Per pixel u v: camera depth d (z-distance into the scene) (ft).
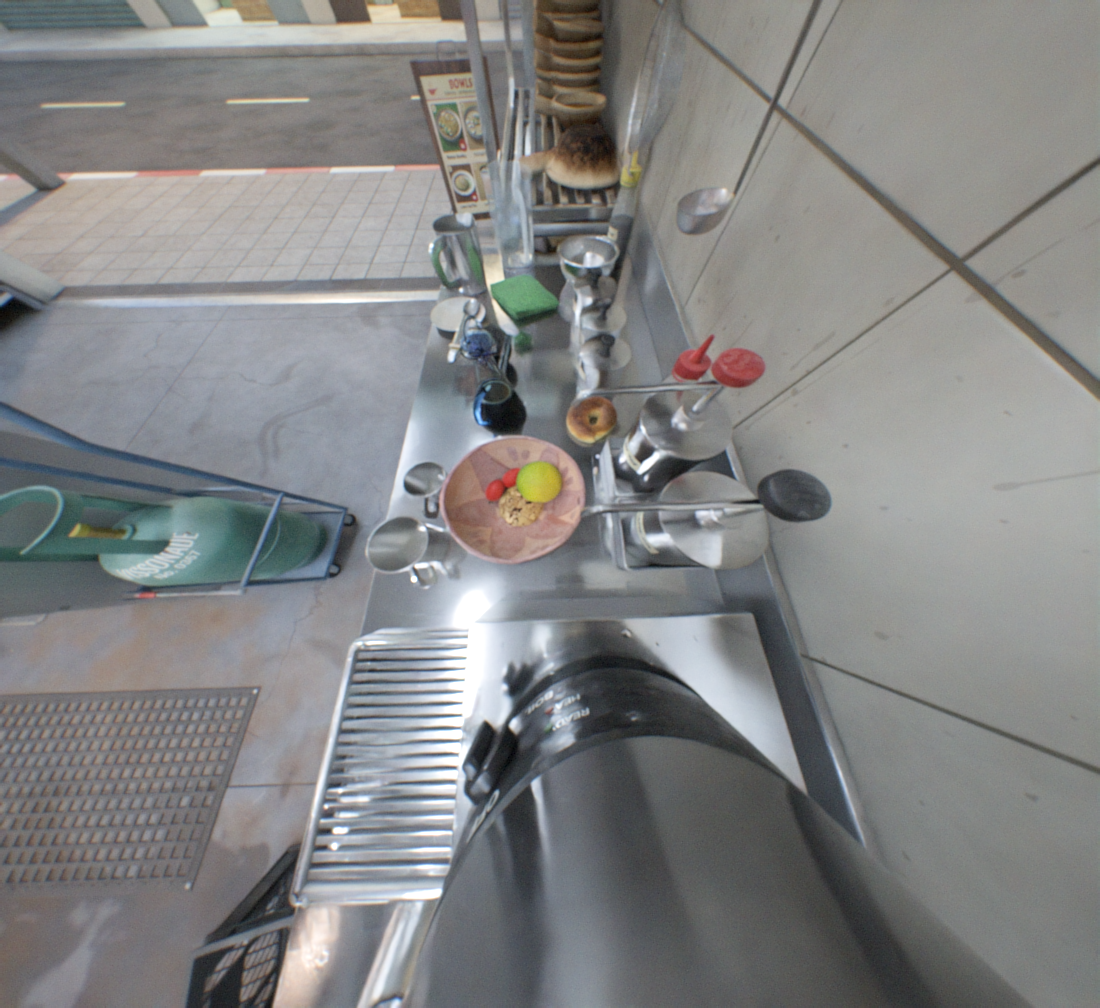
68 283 6.756
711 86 1.177
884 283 0.600
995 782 0.469
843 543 0.703
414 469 1.217
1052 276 0.400
